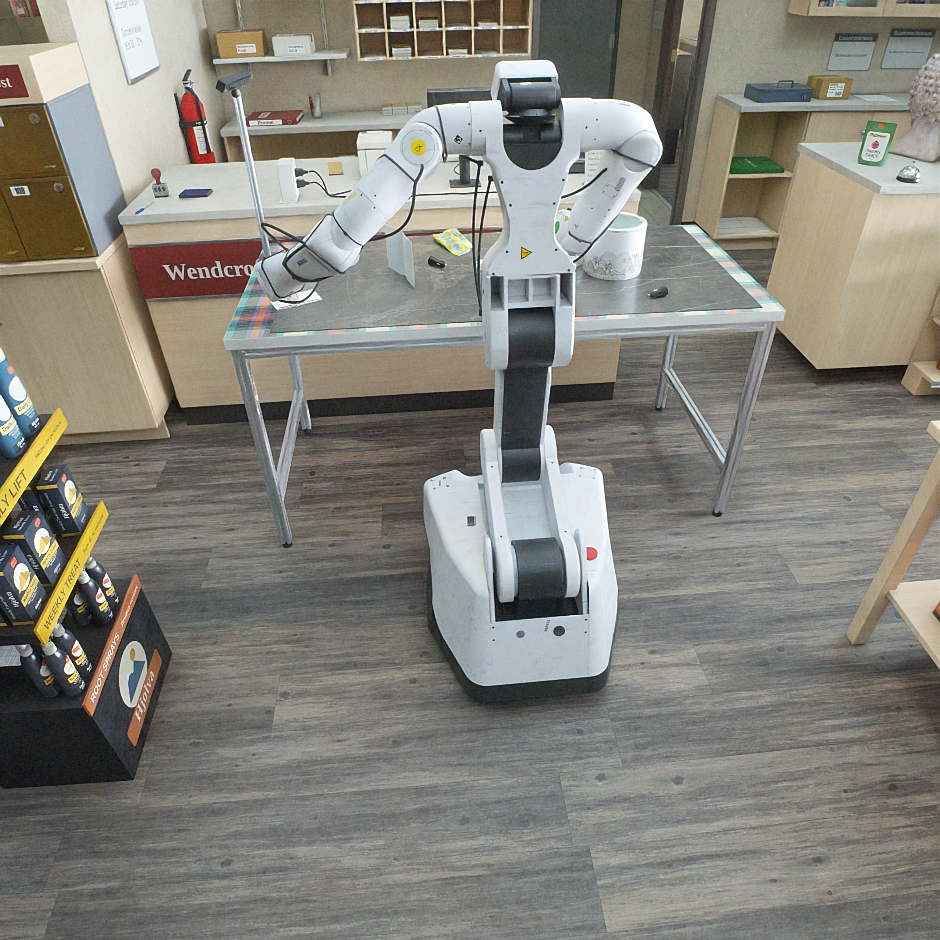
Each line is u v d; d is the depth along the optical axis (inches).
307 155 166.55
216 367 110.74
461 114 52.57
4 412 52.04
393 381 115.30
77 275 93.40
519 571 65.60
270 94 158.05
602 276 84.02
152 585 88.35
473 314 76.91
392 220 98.69
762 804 64.83
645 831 63.10
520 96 52.49
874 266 110.35
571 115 52.99
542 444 73.73
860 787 65.86
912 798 64.83
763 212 182.07
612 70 212.68
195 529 96.71
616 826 63.52
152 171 98.47
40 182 85.76
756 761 68.29
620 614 83.58
